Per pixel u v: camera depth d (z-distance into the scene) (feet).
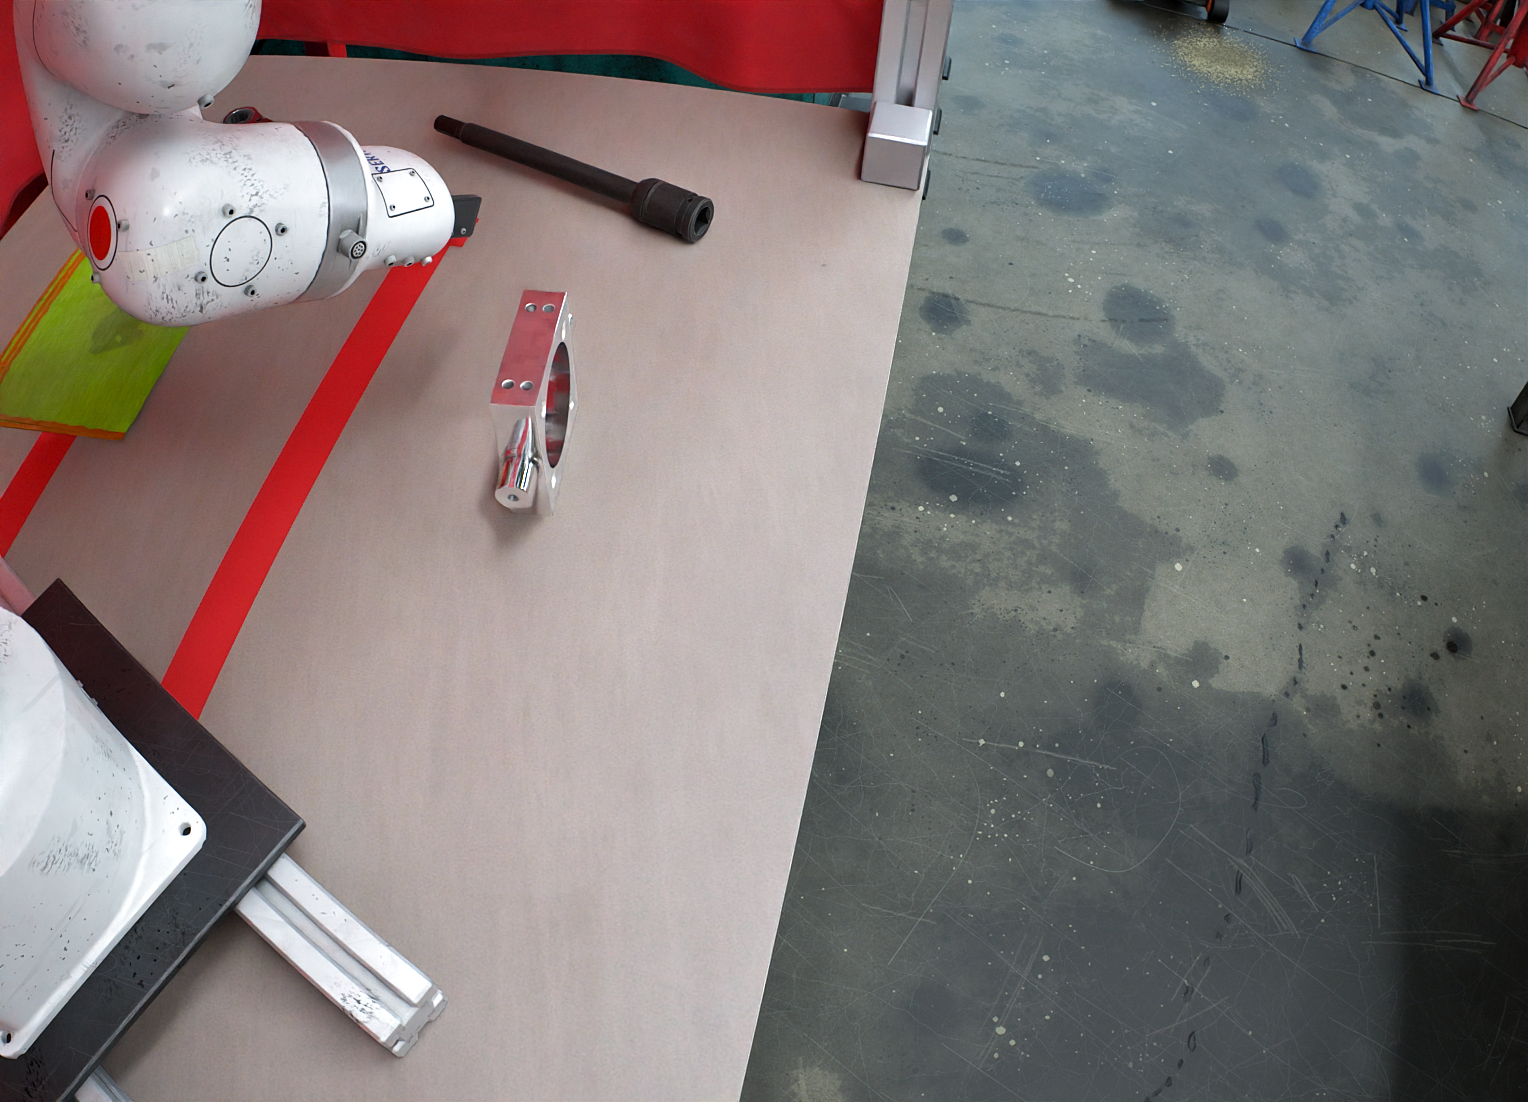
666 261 2.053
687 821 1.427
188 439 1.757
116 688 1.344
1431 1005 3.712
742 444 1.801
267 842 1.242
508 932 1.322
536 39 2.451
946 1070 3.618
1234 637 4.735
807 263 2.067
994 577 4.867
